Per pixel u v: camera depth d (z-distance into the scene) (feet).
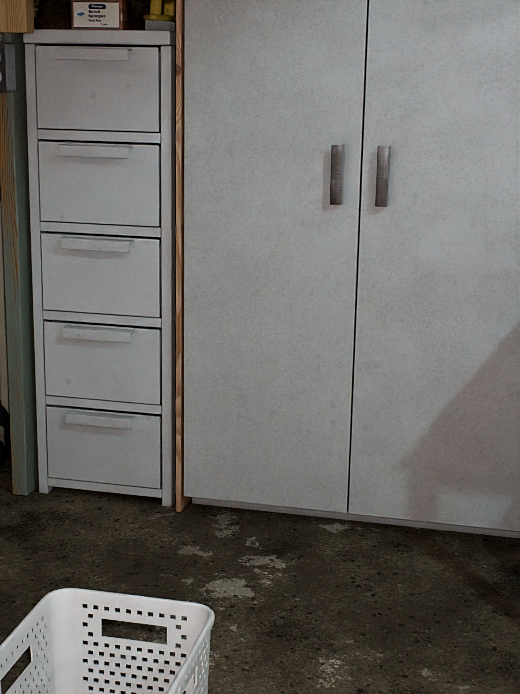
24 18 7.596
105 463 8.493
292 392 7.934
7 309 8.281
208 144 7.648
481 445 7.709
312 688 6.043
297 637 6.579
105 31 7.692
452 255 7.447
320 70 7.358
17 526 8.073
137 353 8.218
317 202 7.570
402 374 7.718
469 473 7.776
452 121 7.243
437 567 7.532
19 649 4.466
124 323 8.200
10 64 7.749
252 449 8.107
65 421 8.391
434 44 7.155
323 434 7.955
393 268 7.558
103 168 7.941
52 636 4.789
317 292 7.719
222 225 7.761
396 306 7.615
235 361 7.977
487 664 6.318
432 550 7.796
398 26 7.180
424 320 7.594
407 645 6.510
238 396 8.035
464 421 7.696
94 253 8.110
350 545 7.853
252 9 7.366
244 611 6.880
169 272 8.026
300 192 7.581
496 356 7.539
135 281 8.088
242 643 6.500
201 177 7.715
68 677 4.880
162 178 7.872
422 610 6.933
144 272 8.056
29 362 8.483
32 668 4.599
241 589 7.167
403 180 7.404
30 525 8.094
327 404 7.895
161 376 8.298
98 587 7.159
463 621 6.804
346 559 7.629
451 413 7.704
